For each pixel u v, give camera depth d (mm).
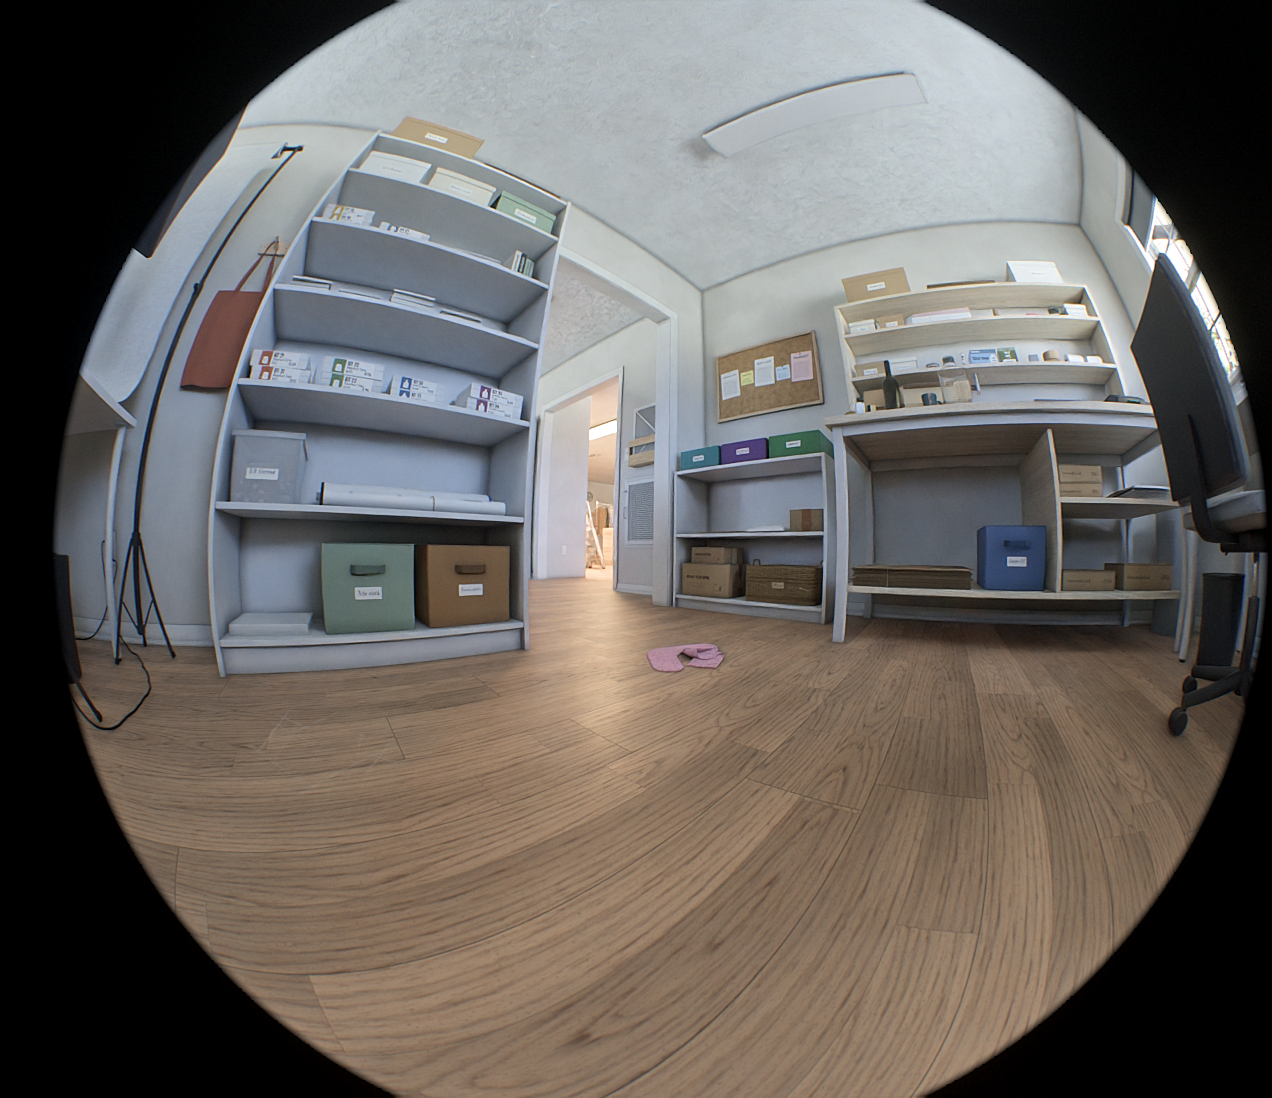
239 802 181
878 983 114
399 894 200
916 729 584
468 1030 71
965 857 228
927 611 1686
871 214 1508
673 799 458
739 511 2476
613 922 233
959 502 1580
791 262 2158
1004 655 912
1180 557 410
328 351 890
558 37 398
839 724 666
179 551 497
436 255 910
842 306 1721
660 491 2437
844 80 549
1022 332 1128
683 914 246
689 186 1556
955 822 296
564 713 747
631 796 464
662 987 155
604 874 303
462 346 1147
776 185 1463
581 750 593
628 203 1712
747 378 2442
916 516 1750
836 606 1373
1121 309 568
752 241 2033
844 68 466
